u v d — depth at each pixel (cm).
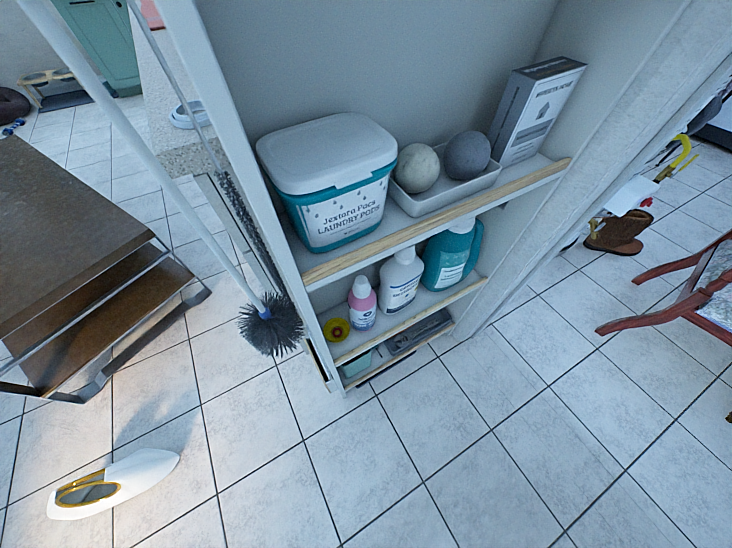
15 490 84.0
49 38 12.6
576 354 105.7
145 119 228.3
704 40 29.4
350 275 62.9
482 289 79.1
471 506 79.9
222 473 85.6
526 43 39.1
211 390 100.2
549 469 84.7
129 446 90.3
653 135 39.3
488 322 96.4
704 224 145.5
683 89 32.6
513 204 56.3
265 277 54.2
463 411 94.7
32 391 84.2
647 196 97.1
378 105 34.7
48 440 91.7
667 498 80.2
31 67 242.9
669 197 158.8
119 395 99.8
